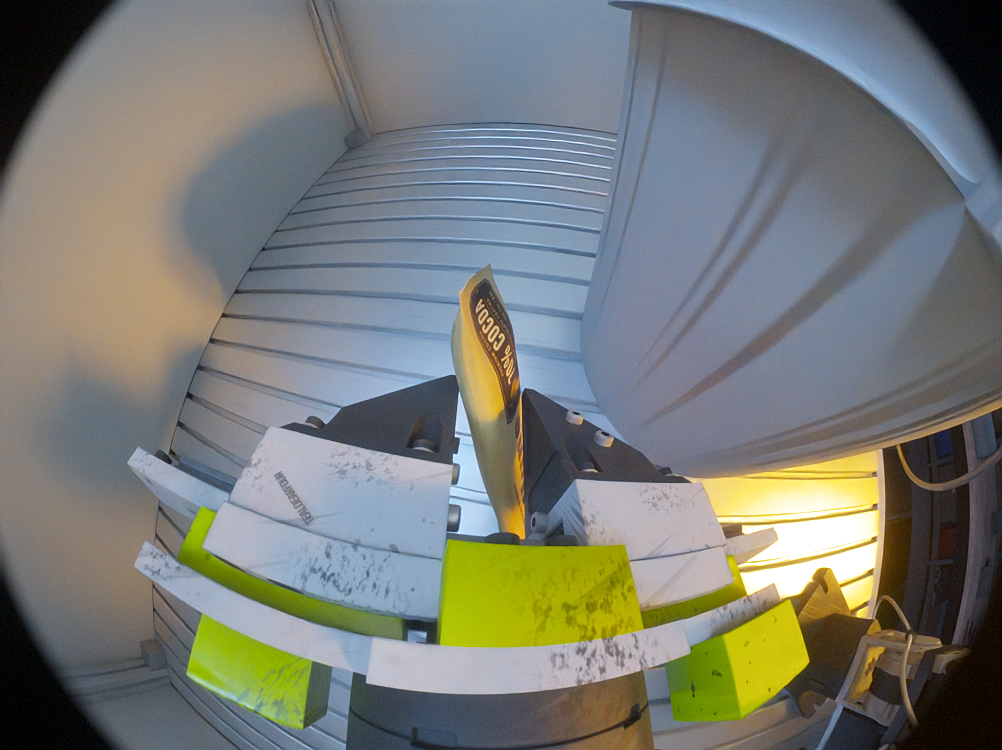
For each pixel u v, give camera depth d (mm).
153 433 232
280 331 321
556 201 383
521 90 441
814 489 206
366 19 276
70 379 97
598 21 269
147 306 208
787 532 195
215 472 51
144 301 202
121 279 157
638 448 239
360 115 480
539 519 73
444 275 334
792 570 176
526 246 353
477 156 453
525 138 480
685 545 54
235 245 343
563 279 329
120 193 114
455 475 74
